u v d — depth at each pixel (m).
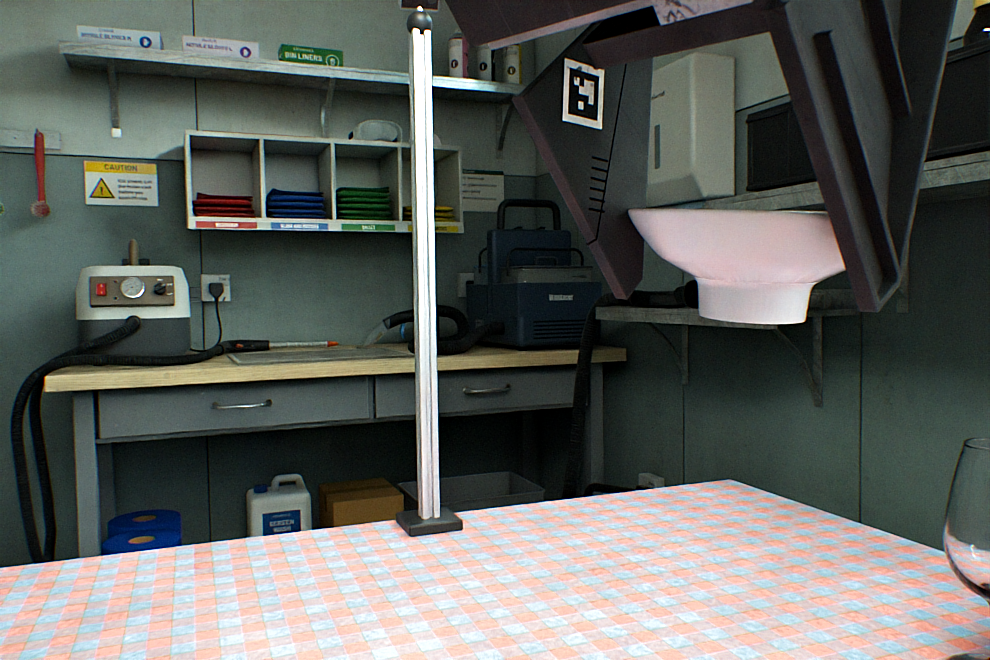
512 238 2.484
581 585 0.694
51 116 2.354
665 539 0.819
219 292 2.496
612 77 0.236
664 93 1.958
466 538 0.831
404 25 2.751
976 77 0.982
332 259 2.686
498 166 2.904
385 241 2.754
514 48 2.758
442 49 2.806
